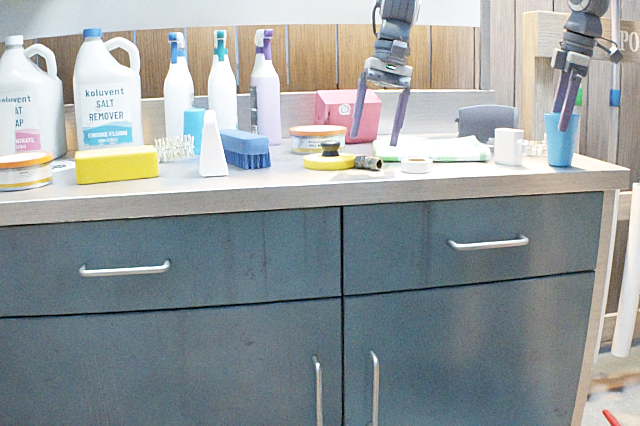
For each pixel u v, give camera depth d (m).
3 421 0.980
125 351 0.988
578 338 1.148
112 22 1.422
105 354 0.983
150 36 1.604
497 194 1.023
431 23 1.563
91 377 0.989
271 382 1.049
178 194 0.929
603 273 1.143
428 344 1.085
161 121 1.498
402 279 1.043
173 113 1.359
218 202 0.943
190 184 0.977
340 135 1.271
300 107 1.552
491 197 1.037
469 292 1.074
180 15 1.449
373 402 1.048
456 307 1.077
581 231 1.088
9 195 0.930
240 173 1.066
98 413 1.007
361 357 1.067
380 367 1.079
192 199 0.935
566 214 1.072
